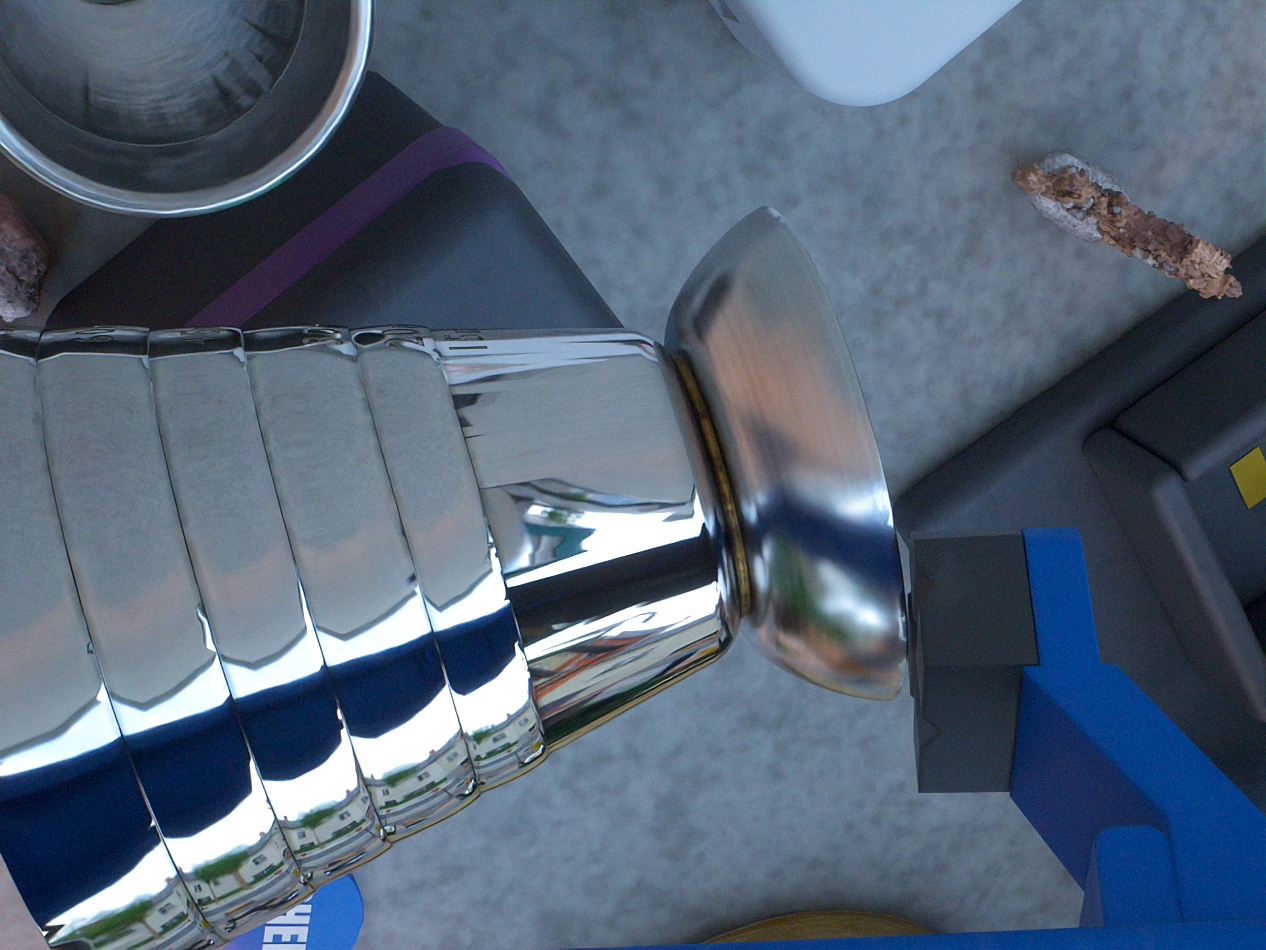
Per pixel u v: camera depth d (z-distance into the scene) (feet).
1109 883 0.499
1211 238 1.399
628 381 0.586
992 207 1.311
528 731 0.587
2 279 1.011
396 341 0.575
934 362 1.342
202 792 0.527
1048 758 0.555
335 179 0.941
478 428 0.561
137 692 0.510
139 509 0.513
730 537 0.599
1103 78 1.306
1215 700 1.517
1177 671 1.488
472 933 1.368
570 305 0.892
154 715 0.513
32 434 0.511
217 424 0.532
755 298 0.585
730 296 0.592
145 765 0.516
